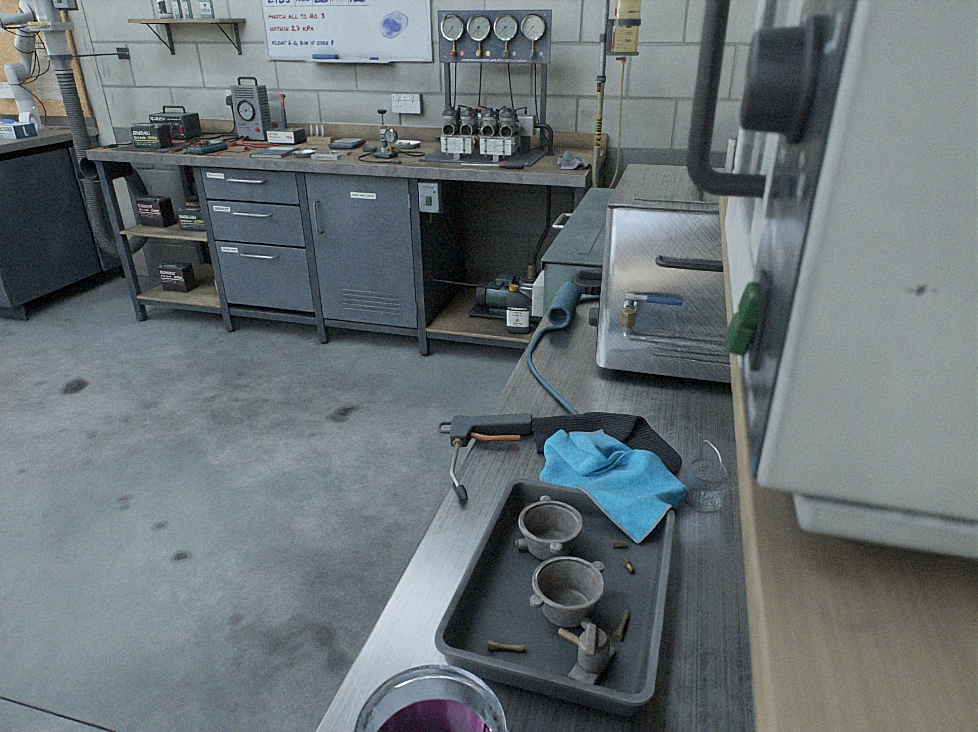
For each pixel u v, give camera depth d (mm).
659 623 631
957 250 183
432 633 667
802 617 216
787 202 235
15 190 3495
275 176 3033
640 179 1174
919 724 183
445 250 3362
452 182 3343
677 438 976
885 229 185
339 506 2243
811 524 232
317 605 1862
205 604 1867
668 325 1078
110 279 4239
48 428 2683
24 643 1753
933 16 162
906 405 205
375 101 3402
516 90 3196
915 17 163
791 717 185
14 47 3785
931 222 181
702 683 615
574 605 687
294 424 2701
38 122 3840
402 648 651
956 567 235
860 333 199
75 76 3762
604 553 760
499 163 2759
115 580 1949
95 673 1671
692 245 1012
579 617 654
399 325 3203
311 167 2930
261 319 3658
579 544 773
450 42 2984
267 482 2361
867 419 210
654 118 3086
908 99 171
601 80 2443
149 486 2344
